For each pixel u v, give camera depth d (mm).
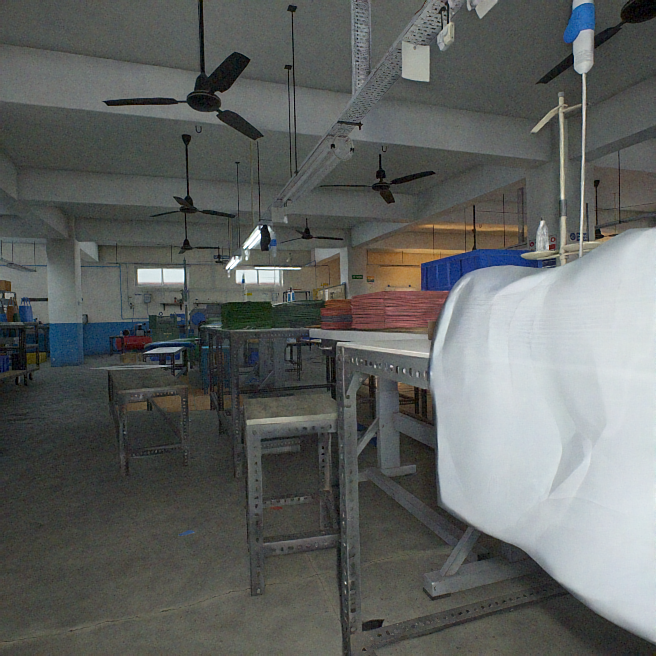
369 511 1866
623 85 4418
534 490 375
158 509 1941
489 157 5062
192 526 1770
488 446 422
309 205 7554
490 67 4037
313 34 3507
